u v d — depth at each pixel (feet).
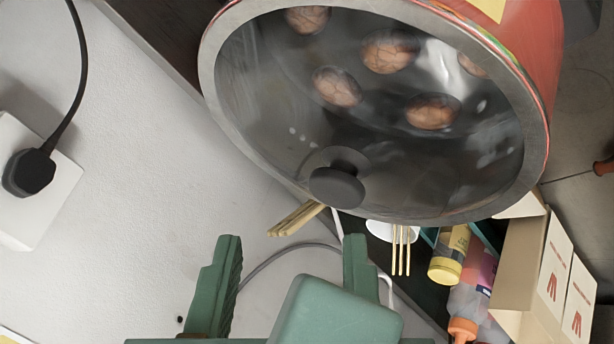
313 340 0.389
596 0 1.437
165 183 2.071
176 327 2.043
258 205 2.382
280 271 2.433
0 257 1.650
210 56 1.458
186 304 2.083
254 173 2.384
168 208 2.070
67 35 1.863
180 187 2.116
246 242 2.315
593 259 2.735
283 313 0.417
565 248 2.564
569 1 1.391
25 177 1.542
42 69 1.793
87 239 1.841
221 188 2.252
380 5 1.136
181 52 2.059
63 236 1.787
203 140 2.213
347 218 2.632
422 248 3.054
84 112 1.878
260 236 2.373
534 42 1.247
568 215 2.523
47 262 1.744
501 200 1.518
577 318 2.626
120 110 1.972
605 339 2.822
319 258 2.616
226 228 2.250
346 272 0.852
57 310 1.751
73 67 1.867
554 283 2.442
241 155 2.343
